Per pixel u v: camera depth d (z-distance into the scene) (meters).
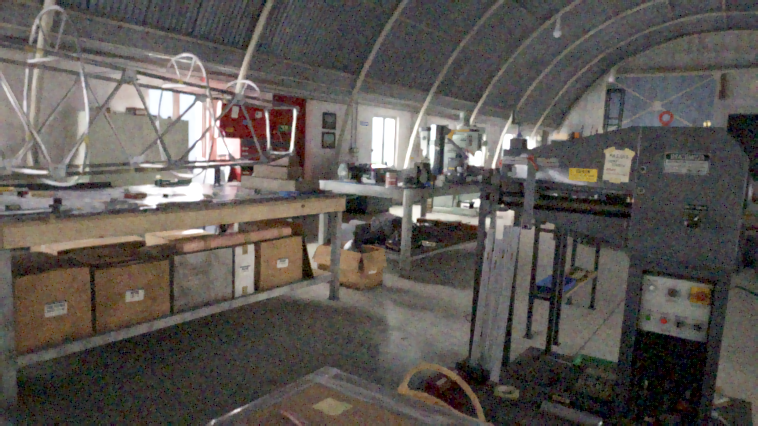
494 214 6.677
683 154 1.922
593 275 4.085
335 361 2.979
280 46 7.300
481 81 12.391
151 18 5.717
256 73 7.197
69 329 2.522
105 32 5.426
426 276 5.087
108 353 2.935
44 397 2.410
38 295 2.388
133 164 3.386
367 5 7.954
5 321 2.251
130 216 2.667
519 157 2.277
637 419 2.118
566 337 3.550
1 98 5.177
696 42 16.266
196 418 2.296
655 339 2.297
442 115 12.746
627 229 2.072
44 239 2.338
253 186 4.128
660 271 1.989
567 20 12.455
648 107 17.058
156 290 2.894
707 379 1.929
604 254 6.692
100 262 2.720
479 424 0.812
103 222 2.552
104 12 5.336
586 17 12.721
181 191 3.693
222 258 3.251
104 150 5.431
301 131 9.040
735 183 1.839
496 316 2.558
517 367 2.617
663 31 15.757
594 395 2.313
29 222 2.281
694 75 16.250
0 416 2.229
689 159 1.912
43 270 2.415
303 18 7.286
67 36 5.160
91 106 5.393
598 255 4.182
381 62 9.172
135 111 5.709
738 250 1.854
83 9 5.173
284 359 2.973
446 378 2.490
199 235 4.012
